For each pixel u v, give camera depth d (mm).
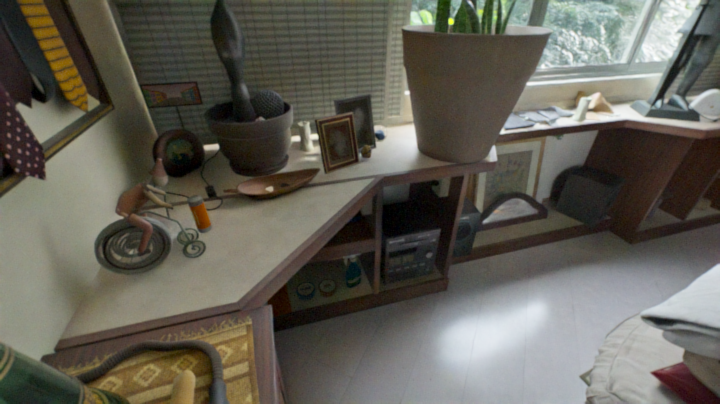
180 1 999
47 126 627
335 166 1124
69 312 606
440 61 947
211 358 476
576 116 1602
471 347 1370
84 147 737
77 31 747
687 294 1053
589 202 1906
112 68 936
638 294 1619
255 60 1146
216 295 654
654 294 1619
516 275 1731
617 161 1948
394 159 1216
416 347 1370
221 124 950
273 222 870
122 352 487
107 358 496
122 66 1004
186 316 610
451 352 1351
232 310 622
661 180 1737
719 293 964
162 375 472
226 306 630
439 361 1317
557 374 1271
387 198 1845
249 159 1030
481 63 909
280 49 1150
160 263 720
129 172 938
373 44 1231
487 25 1041
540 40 912
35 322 526
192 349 500
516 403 1179
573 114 1655
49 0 640
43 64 596
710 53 1505
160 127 1176
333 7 1126
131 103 1027
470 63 914
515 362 1314
